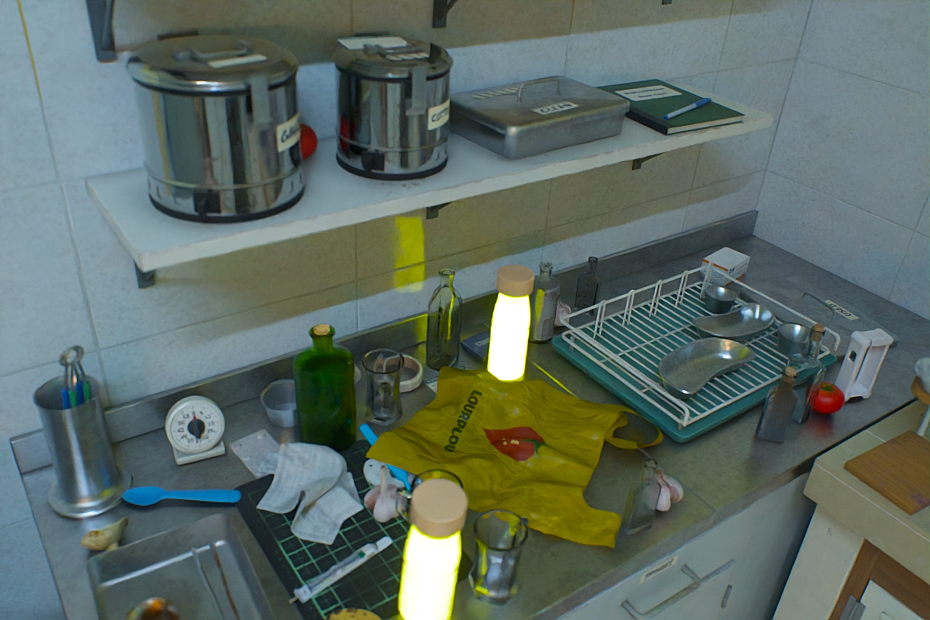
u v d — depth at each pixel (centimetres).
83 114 98.4
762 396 139.1
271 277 124.4
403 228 134.7
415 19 117.9
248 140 89.1
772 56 169.4
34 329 107.3
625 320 151.8
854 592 130.6
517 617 98.6
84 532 106.1
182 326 119.7
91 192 99.8
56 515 108.3
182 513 109.8
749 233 193.5
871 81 162.4
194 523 102.2
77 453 104.7
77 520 107.8
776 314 160.4
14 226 99.9
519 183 112.3
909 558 115.0
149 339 117.5
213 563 102.8
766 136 181.7
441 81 102.9
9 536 119.7
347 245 129.8
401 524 109.8
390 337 142.4
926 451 124.2
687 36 152.0
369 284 136.2
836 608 134.4
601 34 139.6
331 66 113.8
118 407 118.4
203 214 89.2
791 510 139.7
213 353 124.9
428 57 102.4
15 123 94.7
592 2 135.2
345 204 99.3
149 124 88.9
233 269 120.0
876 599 127.5
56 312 107.9
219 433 118.3
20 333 106.5
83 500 108.6
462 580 102.8
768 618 160.7
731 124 133.7
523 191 146.5
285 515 110.0
